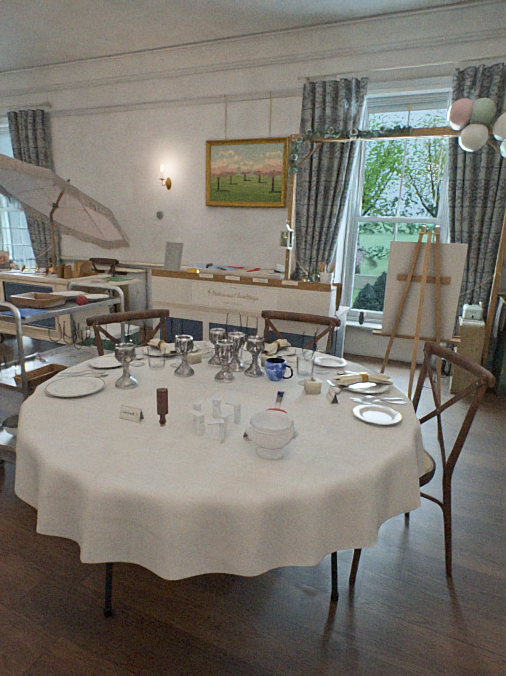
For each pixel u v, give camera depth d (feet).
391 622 5.148
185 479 3.522
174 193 17.231
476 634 5.031
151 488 3.387
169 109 16.537
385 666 4.628
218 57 15.178
